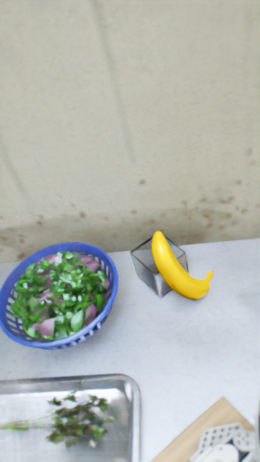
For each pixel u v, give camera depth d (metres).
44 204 0.827
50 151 0.730
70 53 0.600
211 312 0.737
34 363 0.744
